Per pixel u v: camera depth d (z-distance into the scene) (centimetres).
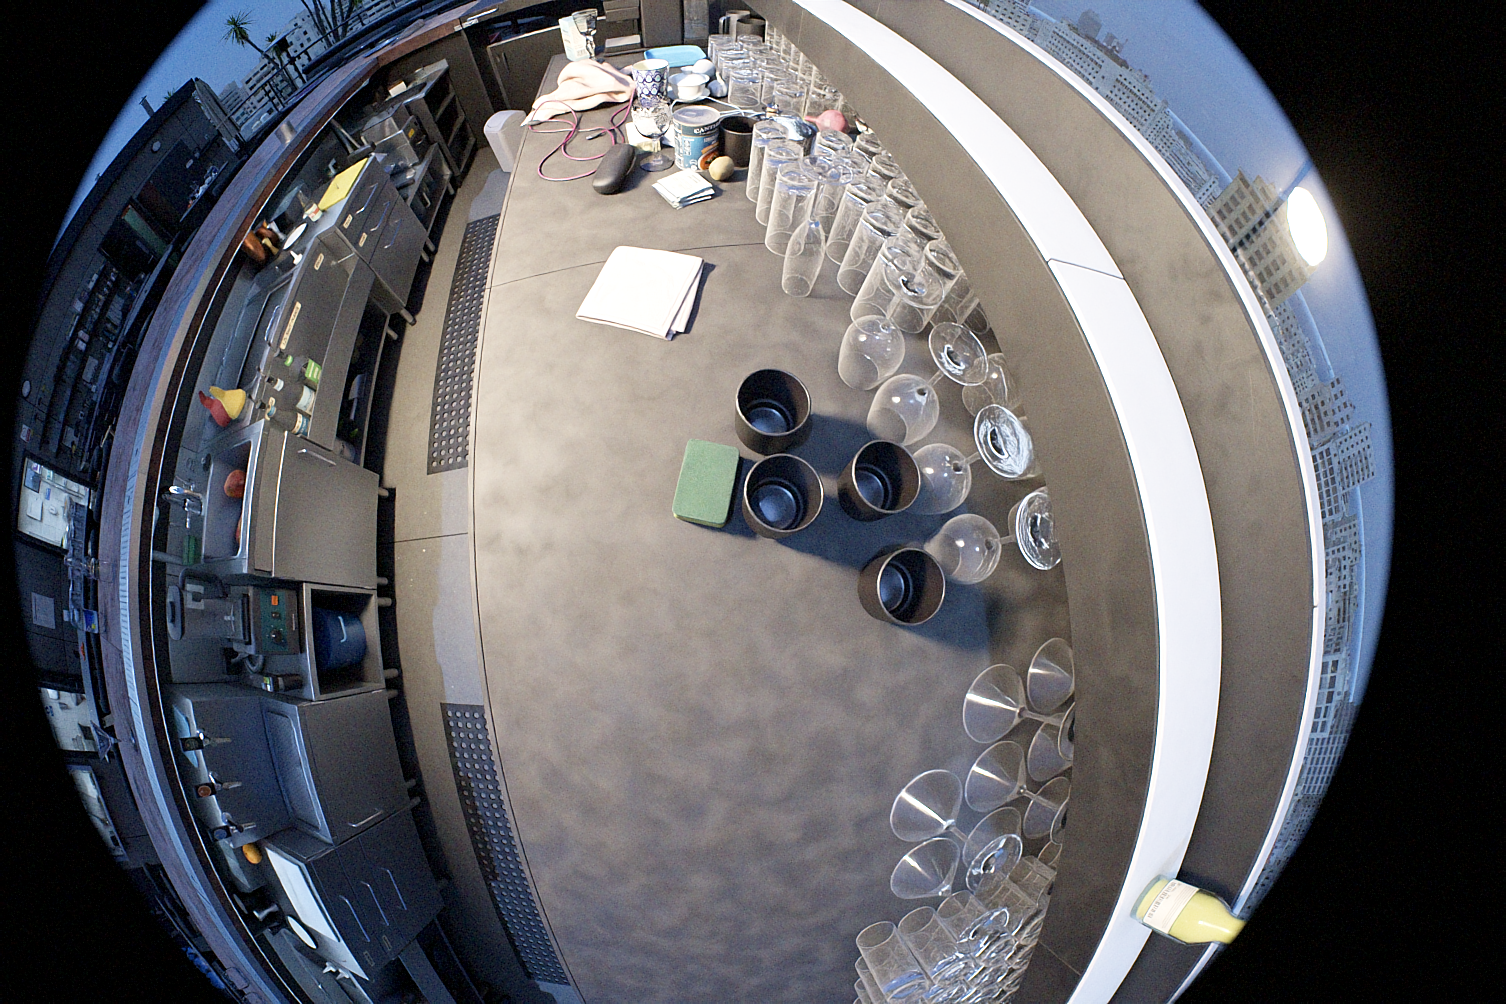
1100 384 21.4
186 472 68.4
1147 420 19.8
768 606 49.4
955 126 27.9
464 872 108.3
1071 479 26.0
